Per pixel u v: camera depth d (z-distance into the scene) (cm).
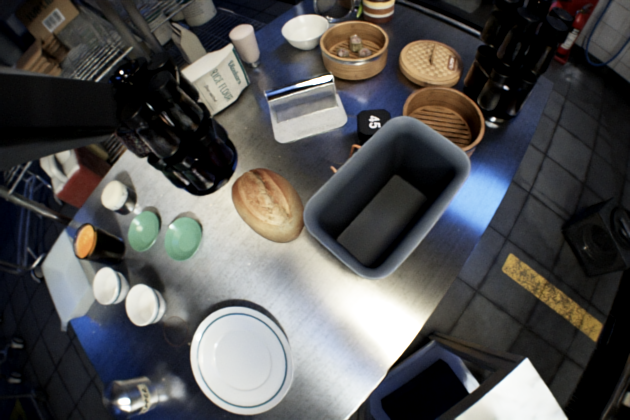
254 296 43.9
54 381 101.9
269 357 39.6
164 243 48.5
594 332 97.9
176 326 42.4
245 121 57.6
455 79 55.0
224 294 44.2
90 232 41.2
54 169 51.2
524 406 36.5
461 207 46.9
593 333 97.9
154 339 41.5
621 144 135.0
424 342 108.0
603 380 95.3
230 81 55.2
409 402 78.9
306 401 36.9
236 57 53.7
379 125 47.3
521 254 117.8
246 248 47.1
